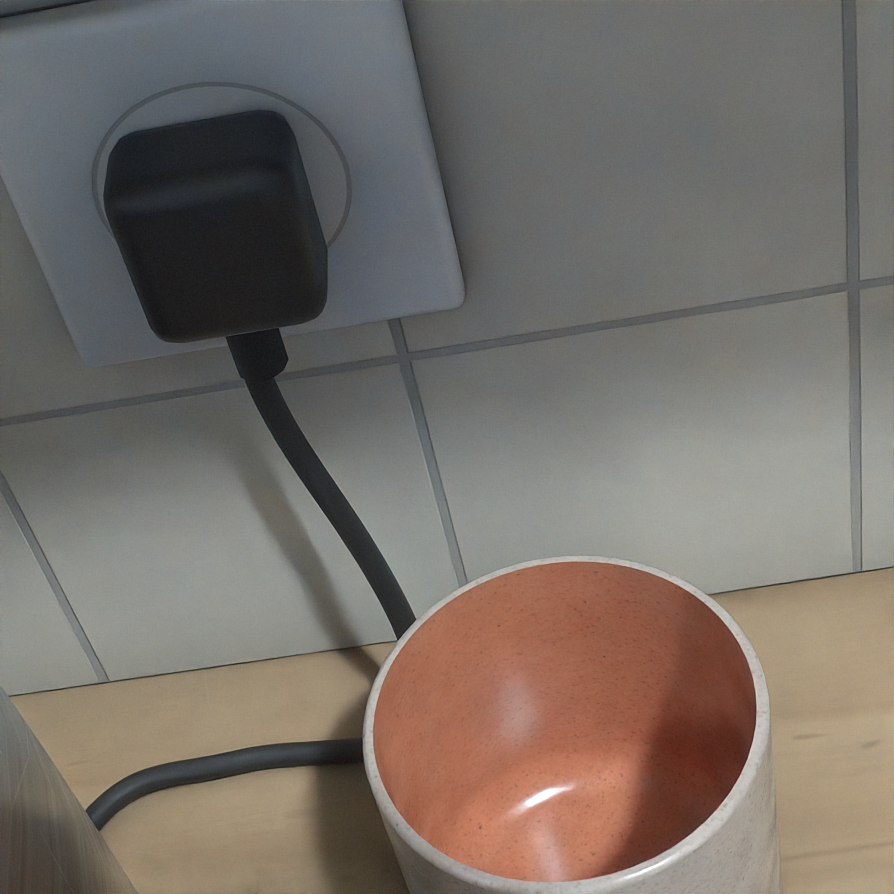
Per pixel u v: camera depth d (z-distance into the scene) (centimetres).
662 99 34.8
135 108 33.2
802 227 37.3
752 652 34.6
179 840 43.3
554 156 35.6
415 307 37.1
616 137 35.4
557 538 43.9
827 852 40.2
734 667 36.0
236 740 45.2
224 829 43.3
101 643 45.9
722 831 32.3
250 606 45.1
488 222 36.8
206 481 41.8
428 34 33.5
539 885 31.8
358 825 42.8
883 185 36.6
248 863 42.6
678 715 40.1
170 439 40.8
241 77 32.9
